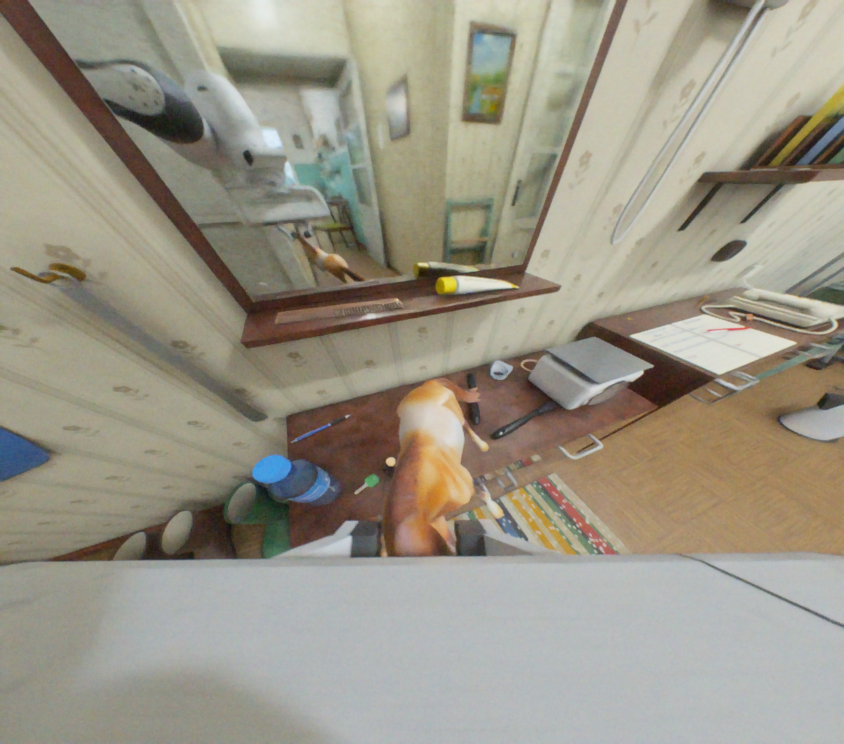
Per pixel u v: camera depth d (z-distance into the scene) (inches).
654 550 31.37
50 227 8.90
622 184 15.70
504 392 24.72
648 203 17.71
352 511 16.17
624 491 37.24
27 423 14.78
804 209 25.67
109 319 11.19
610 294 25.94
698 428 46.04
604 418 21.84
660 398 24.89
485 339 24.61
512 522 34.08
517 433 20.77
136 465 21.57
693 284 30.87
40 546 27.17
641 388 26.23
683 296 32.73
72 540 28.61
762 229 25.98
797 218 26.65
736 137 15.81
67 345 12.16
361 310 13.20
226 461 26.29
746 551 31.09
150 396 16.27
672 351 23.28
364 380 23.12
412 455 5.10
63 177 8.13
